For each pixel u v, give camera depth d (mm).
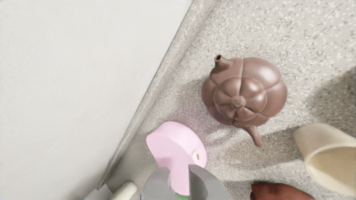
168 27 152
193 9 150
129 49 128
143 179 417
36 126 107
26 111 92
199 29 186
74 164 222
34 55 73
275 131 179
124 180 498
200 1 144
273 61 157
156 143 235
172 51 180
